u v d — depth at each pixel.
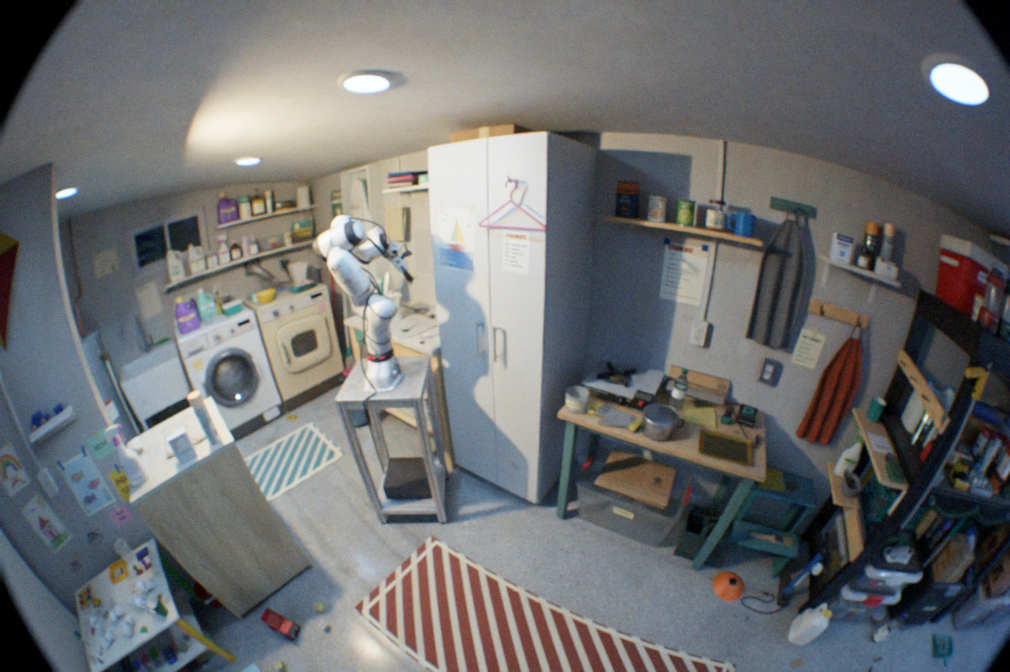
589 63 0.700
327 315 2.788
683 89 0.747
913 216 0.705
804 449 1.352
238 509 1.029
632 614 1.255
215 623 0.893
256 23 0.329
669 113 0.973
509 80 0.863
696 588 1.326
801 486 1.302
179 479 0.794
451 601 1.337
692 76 0.650
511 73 0.808
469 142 1.226
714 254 1.328
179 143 0.795
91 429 0.590
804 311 1.181
